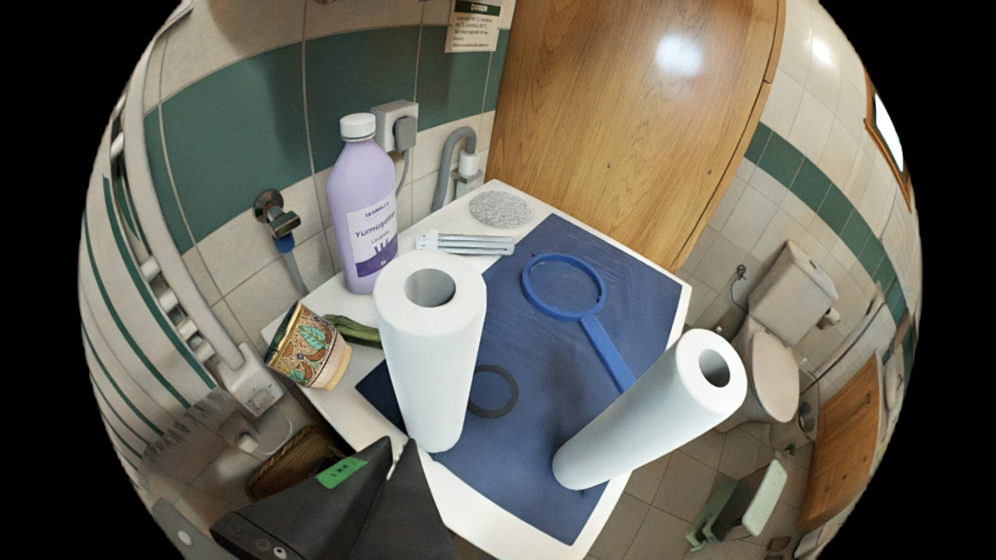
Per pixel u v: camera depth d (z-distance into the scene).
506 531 0.268
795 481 0.948
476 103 0.612
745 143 0.414
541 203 0.703
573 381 0.412
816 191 0.877
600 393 0.404
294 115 0.313
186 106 0.168
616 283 0.561
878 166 0.472
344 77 0.341
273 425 0.541
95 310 0.070
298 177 0.373
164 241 0.176
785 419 0.807
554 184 0.707
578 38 0.482
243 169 0.289
